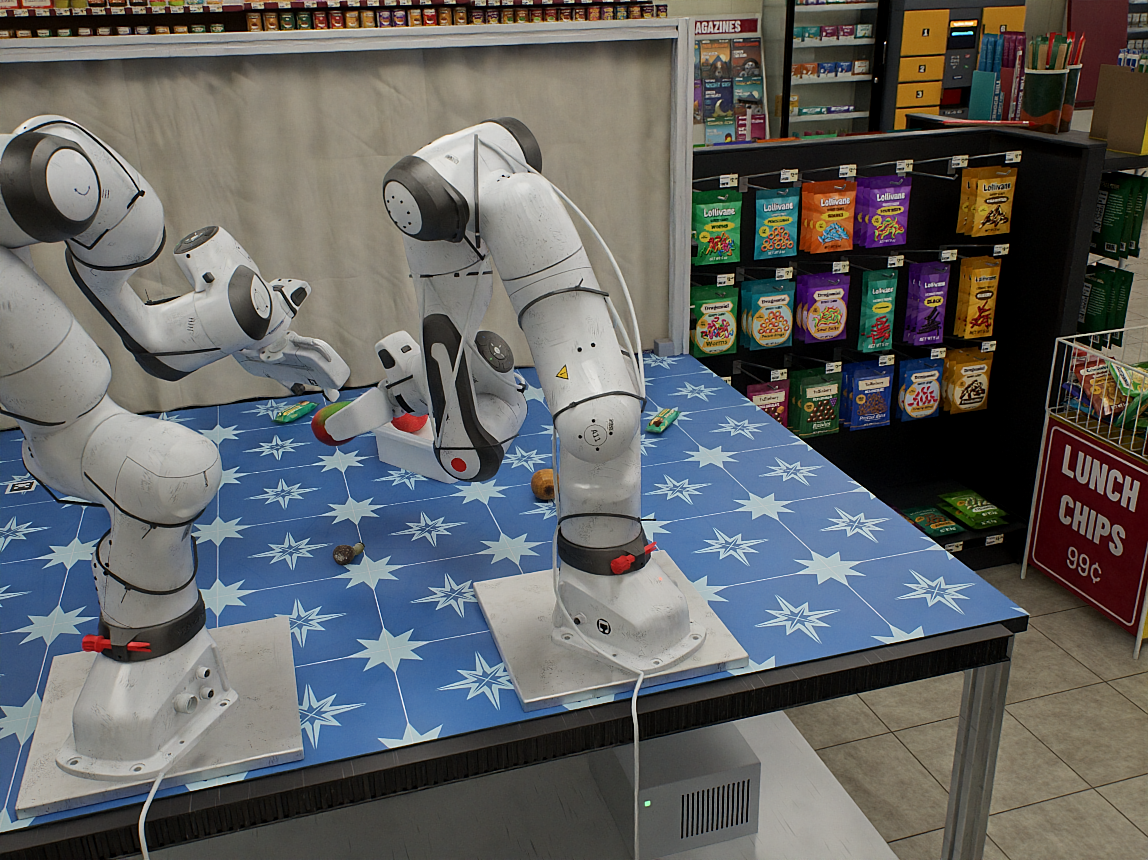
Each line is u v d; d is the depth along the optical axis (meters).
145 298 2.288
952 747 2.621
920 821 2.396
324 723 1.358
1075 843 2.328
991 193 3.085
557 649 1.464
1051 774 2.528
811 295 3.035
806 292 3.065
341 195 2.340
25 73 2.091
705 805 1.986
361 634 1.542
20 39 2.019
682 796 1.961
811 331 3.072
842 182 2.975
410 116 2.319
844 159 3.153
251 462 2.115
